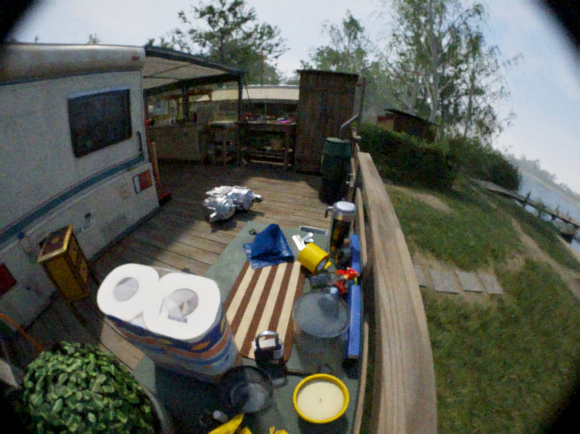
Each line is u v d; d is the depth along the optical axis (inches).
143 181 78.20
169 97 154.67
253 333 16.78
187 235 77.34
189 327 8.05
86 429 2.16
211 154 157.77
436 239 119.76
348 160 97.84
